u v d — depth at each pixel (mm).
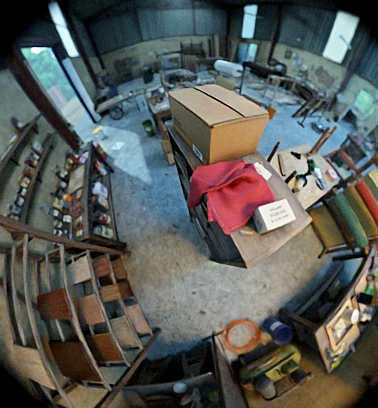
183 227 1757
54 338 367
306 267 1430
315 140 2621
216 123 248
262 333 1122
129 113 3310
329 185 1018
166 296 1391
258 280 1431
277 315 1206
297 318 886
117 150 2510
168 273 1513
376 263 627
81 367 262
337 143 2687
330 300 990
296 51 2805
